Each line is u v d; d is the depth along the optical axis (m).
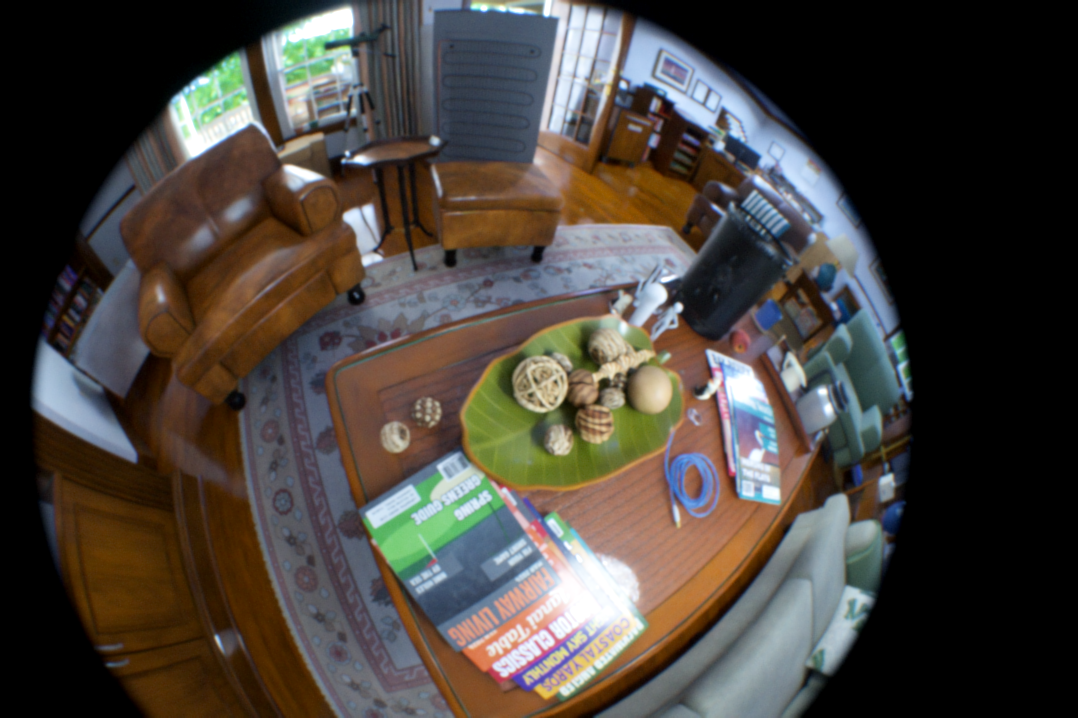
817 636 0.325
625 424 0.511
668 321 0.523
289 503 0.926
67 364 0.480
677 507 0.483
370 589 0.850
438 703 0.709
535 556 0.424
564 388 0.476
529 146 1.038
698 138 1.710
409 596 0.417
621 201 1.791
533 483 0.438
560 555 0.432
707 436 0.538
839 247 0.539
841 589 0.363
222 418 1.022
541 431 0.500
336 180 1.745
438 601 0.394
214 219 0.709
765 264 0.351
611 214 1.672
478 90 0.761
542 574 0.414
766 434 0.512
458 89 0.754
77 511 0.227
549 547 0.434
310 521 0.912
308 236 0.823
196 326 0.684
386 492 0.448
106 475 0.393
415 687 0.729
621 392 0.494
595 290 0.644
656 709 0.488
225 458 0.965
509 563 0.419
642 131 1.669
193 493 0.841
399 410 0.525
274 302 0.801
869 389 0.686
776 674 0.306
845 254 0.511
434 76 0.689
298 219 0.768
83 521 0.243
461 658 0.383
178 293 0.657
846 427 0.802
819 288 0.929
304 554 0.870
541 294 1.293
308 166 1.369
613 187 1.894
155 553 0.524
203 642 0.530
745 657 0.410
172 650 0.371
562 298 0.625
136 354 0.892
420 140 0.893
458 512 0.443
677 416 0.487
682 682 0.540
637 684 0.728
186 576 0.630
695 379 0.588
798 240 0.965
